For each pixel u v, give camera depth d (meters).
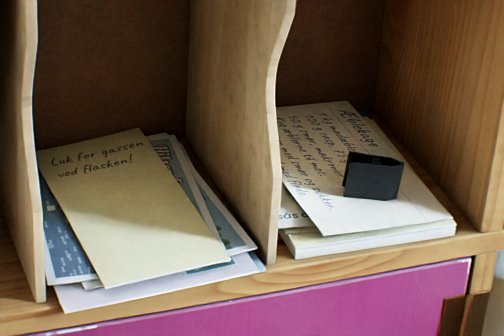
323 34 0.893
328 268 0.783
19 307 0.725
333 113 0.904
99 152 0.855
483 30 0.775
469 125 0.807
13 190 0.750
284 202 0.808
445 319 0.840
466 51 0.798
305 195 0.809
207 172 0.859
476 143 0.802
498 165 0.789
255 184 0.771
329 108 0.910
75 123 0.861
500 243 0.823
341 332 0.815
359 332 0.820
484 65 0.779
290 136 0.870
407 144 0.894
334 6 0.884
